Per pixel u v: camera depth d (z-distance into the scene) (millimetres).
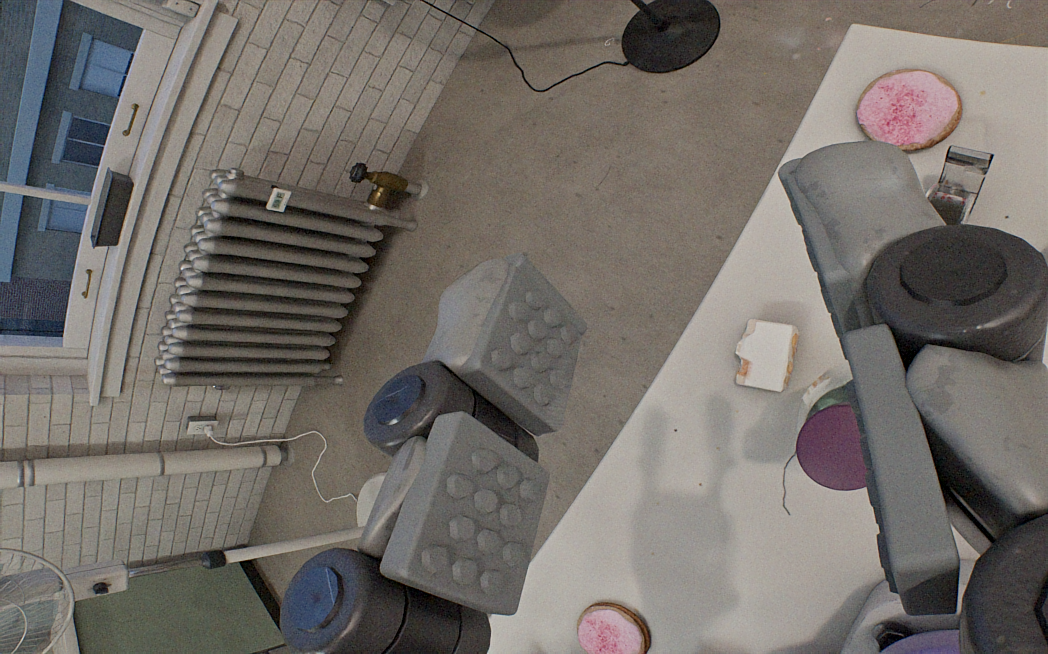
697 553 401
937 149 309
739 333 396
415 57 1623
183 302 1400
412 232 1797
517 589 55
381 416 61
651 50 1251
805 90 1038
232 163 1469
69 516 1734
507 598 53
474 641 52
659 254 1248
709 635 386
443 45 1653
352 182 1782
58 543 1762
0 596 915
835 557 336
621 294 1304
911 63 317
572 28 1437
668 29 1203
